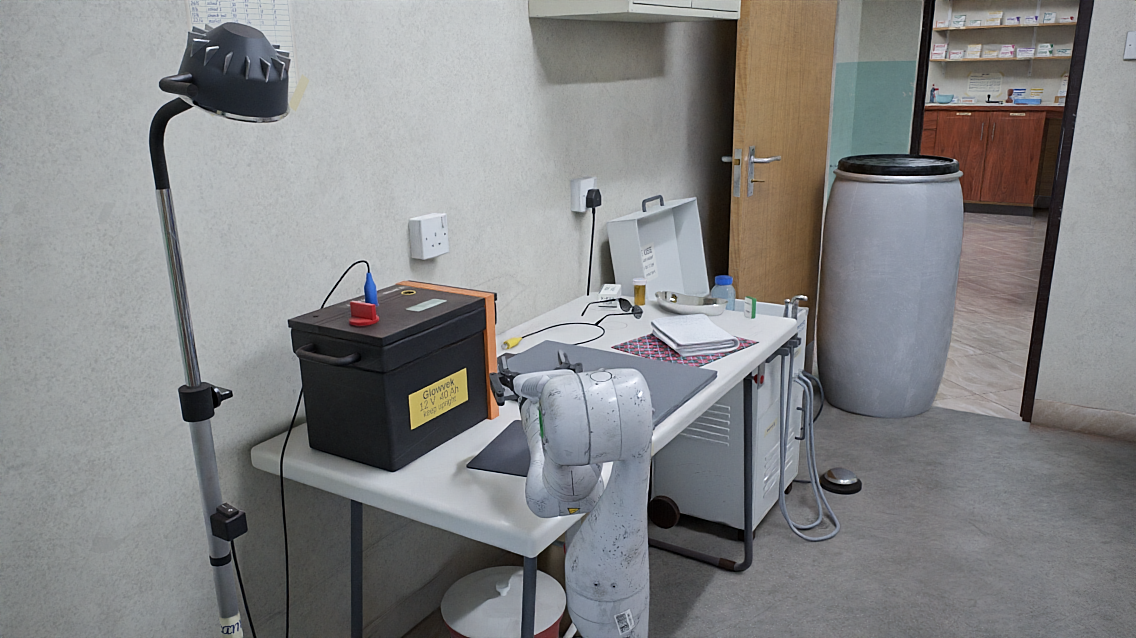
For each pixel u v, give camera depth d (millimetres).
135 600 1401
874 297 3207
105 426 1317
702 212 3152
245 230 1482
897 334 3219
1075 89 2950
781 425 2456
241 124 1446
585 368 1814
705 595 2290
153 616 1434
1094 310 3091
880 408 3345
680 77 2842
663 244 2754
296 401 1631
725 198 3323
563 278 2390
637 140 2648
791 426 2687
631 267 2472
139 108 1294
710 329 2000
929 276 3160
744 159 2751
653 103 2704
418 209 1847
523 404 1287
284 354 1591
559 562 2085
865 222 3163
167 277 1370
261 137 1484
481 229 2043
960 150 7383
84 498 1304
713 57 3045
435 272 1923
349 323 1406
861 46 4620
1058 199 3060
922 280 3159
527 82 2120
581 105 2346
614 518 895
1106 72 2893
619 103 2521
